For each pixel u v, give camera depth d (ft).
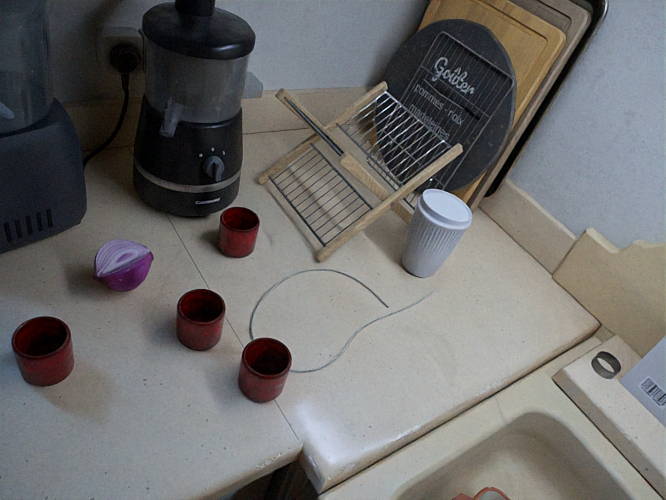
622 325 2.919
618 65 2.701
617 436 2.443
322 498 1.921
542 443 2.639
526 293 3.053
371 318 2.564
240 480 1.845
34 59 2.468
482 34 3.009
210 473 1.801
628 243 2.885
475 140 3.038
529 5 2.859
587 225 3.063
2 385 1.809
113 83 2.790
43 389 1.845
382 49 3.737
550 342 2.795
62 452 1.706
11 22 2.298
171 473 1.763
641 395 2.571
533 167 3.270
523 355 2.665
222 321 2.110
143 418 1.877
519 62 2.886
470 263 3.116
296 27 3.210
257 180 3.066
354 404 2.175
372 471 2.053
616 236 2.933
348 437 2.055
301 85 3.550
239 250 2.566
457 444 2.253
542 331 2.843
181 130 2.377
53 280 2.204
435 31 3.250
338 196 3.249
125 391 1.933
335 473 1.935
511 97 2.910
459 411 2.366
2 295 2.077
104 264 2.160
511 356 2.635
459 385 2.404
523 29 2.858
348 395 2.200
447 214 2.654
